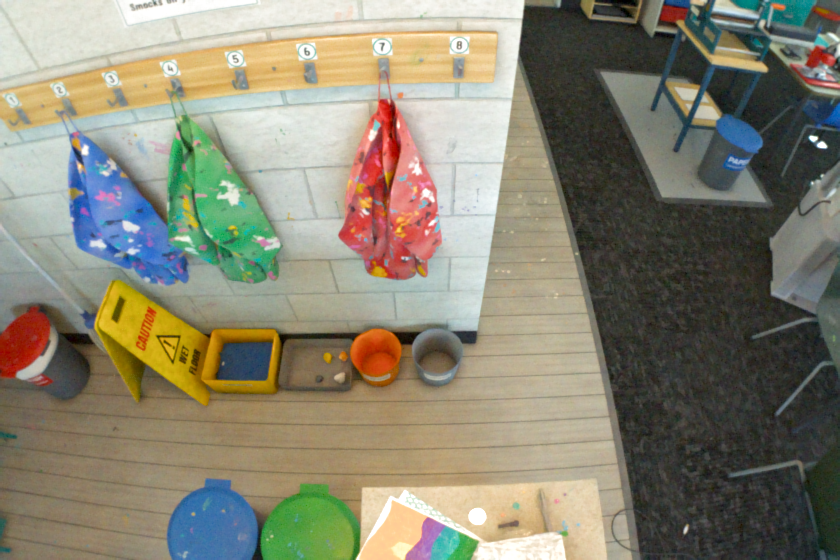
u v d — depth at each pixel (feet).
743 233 7.804
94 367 6.506
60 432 5.891
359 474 5.670
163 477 5.599
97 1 2.542
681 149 9.129
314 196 4.270
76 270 5.116
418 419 6.068
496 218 8.012
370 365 6.507
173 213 3.774
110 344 5.054
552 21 12.523
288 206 4.370
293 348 6.663
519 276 7.319
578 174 8.638
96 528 5.157
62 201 4.123
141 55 2.941
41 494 5.356
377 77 3.193
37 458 5.647
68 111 3.182
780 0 10.581
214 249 4.382
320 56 3.032
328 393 6.289
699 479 5.440
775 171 8.845
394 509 2.975
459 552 2.809
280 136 3.679
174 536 4.085
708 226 7.895
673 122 9.683
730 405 5.987
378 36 2.923
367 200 3.790
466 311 6.001
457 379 6.375
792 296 6.962
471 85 3.322
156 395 6.262
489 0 2.760
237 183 3.733
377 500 3.013
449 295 5.687
